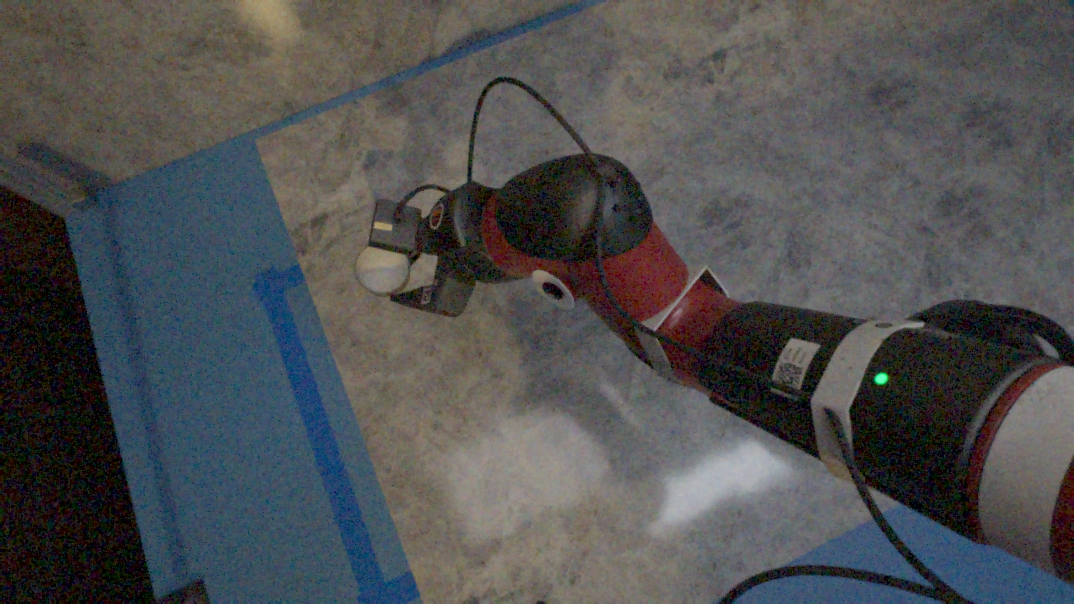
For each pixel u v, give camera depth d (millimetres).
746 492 800
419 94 1004
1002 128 957
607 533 789
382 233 511
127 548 1205
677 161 954
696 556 778
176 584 784
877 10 1032
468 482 813
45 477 1085
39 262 1260
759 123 971
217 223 942
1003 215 911
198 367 872
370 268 688
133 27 746
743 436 822
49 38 714
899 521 786
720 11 1040
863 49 1009
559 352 864
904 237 905
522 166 958
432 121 987
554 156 962
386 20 908
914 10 1031
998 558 769
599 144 966
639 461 816
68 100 798
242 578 785
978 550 773
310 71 933
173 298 906
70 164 894
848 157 948
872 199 925
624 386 847
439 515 801
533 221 411
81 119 833
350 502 810
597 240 383
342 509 807
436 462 822
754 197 931
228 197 955
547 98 995
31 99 774
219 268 919
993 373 245
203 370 871
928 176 934
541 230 408
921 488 258
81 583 1060
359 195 949
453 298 561
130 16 732
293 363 870
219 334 887
